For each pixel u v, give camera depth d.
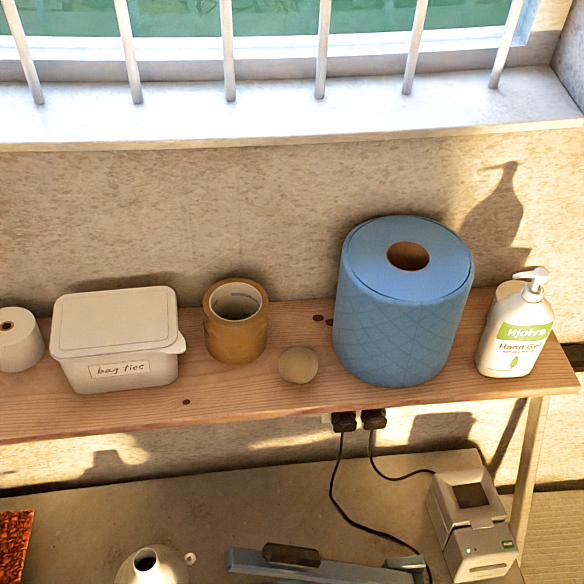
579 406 1.551
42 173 0.919
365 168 0.977
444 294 0.919
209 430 1.441
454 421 1.540
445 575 1.398
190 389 1.034
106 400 1.017
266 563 1.124
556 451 1.699
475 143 0.970
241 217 1.015
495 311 0.995
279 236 1.053
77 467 1.477
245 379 1.050
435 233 1.000
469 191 1.035
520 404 1.517
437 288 0.926
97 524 1.441
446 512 1.359
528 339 0.999
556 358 1.101
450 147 0.969
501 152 0.989
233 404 1.019
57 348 0.946
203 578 1.375
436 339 0.975
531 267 1.182
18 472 1.458
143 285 1.095
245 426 1.448
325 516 1.466
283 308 1.150
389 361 0.998
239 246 1.058
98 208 0.971
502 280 1.198
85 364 0.960
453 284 0.932
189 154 0.922
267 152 0.935
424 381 1.051
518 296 0.973
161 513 1.459
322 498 1.492
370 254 0.966
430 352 0.995
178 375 1.051
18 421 0.990
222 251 1.061
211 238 1.038
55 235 0.998
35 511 1.457
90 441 1.410
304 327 1.124
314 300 1.165
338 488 1.509
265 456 1.552
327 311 1.150
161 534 1.430
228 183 0.965
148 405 1.013
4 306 1.093
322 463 1.547
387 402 1.035
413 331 0.946
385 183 1.002
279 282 1.130
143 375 1.004
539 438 1.421
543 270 0.934
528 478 1.469
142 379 1.011
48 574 1.376
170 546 1.414
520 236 1.122
